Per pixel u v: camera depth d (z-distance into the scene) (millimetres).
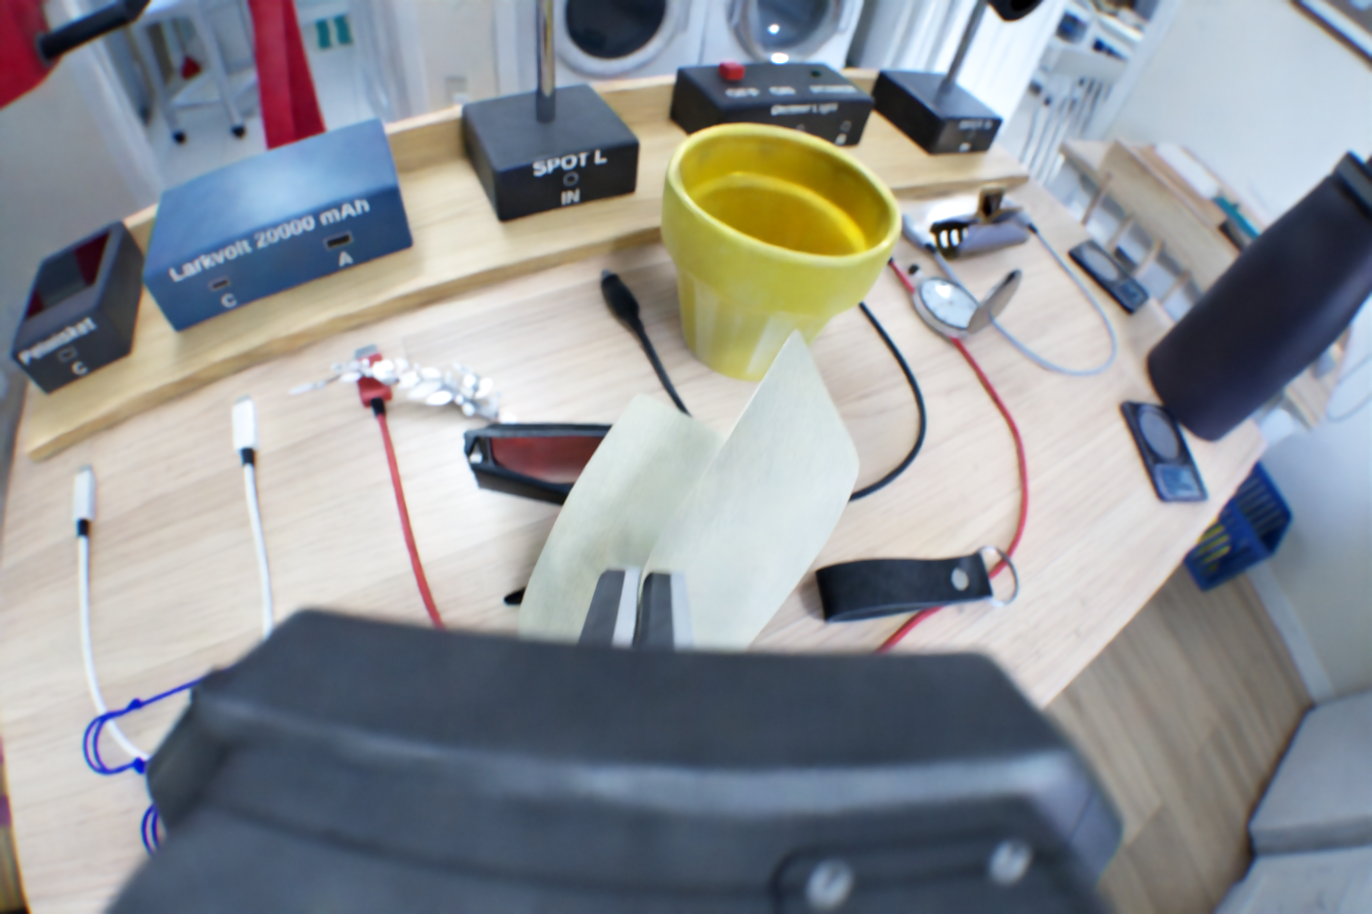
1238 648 1230
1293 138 877
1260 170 1003
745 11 1645
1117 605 255
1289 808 836
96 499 211
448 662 58
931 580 234
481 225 316
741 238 204
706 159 253
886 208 236
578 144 302
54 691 162
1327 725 950
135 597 193
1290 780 917
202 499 222
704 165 255
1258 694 1157
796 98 360
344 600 213
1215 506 301
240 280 252
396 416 259
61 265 219
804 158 261
